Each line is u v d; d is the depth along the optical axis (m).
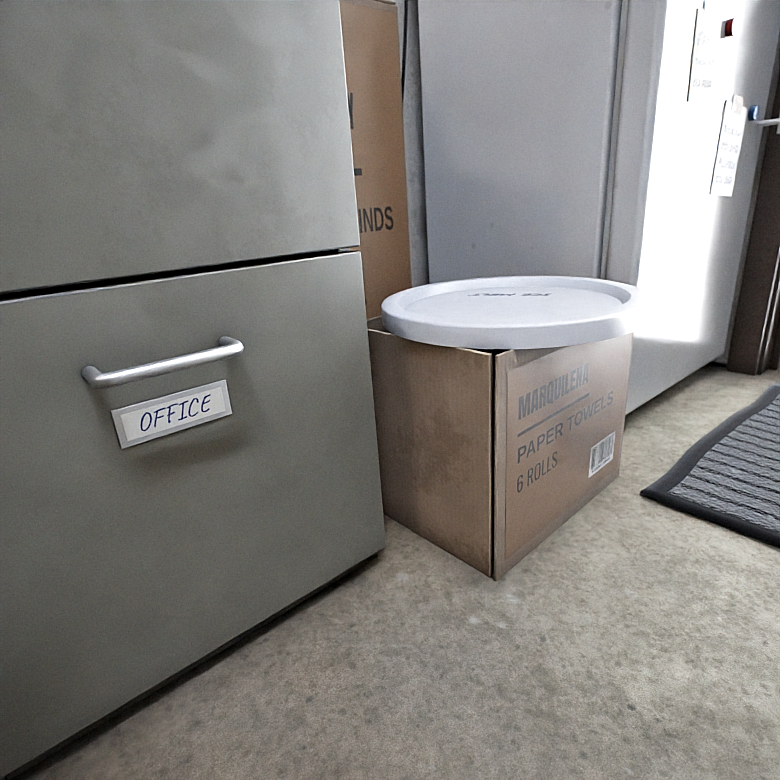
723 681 0.421
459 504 0.555
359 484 0.527
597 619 0.490
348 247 0.452
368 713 0.416
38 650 0.358
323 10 0.387
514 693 0.423
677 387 1.029
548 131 0.769
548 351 0.515
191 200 0.356
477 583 0.547
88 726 0.415
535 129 0.785
